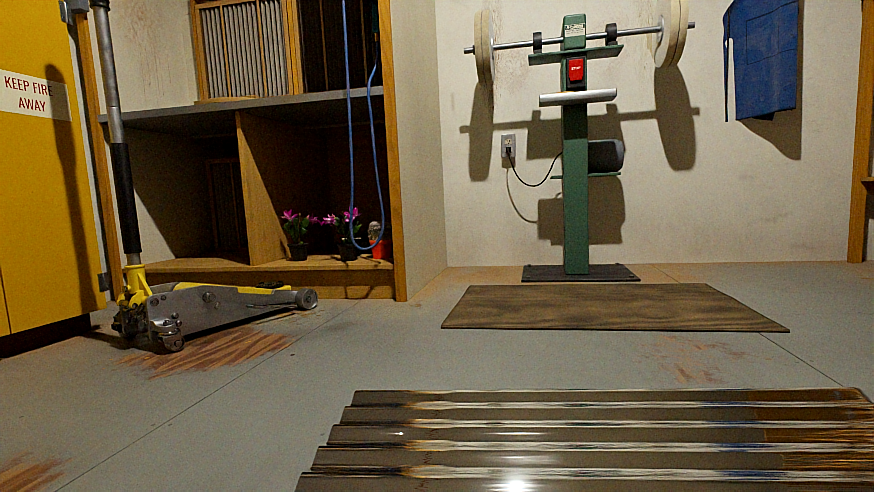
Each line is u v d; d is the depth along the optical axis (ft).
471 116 7.807
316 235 7.827
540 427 2.403
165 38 7.393
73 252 4.597
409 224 5.812
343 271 5.920
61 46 4.524
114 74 3.985
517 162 7.754
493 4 7.502
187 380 3.398
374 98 5.507
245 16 7.391
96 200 6.410
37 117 4.291
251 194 6.062
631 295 5.234
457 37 7.683
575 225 6.561
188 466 2.266
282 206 6.797
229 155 8.708
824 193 6.912
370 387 3.112
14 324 4.066
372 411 2.695
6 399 3.208
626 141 7.370
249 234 6.049
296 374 3.413
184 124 6.609
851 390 2.654
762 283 5.680
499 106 7.693
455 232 8.126
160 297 4.139
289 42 7.253
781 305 4.646
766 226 7.127
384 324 4.654
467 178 7.959
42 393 3.284
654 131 7.268
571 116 6.380
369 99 5.304
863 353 3.289
